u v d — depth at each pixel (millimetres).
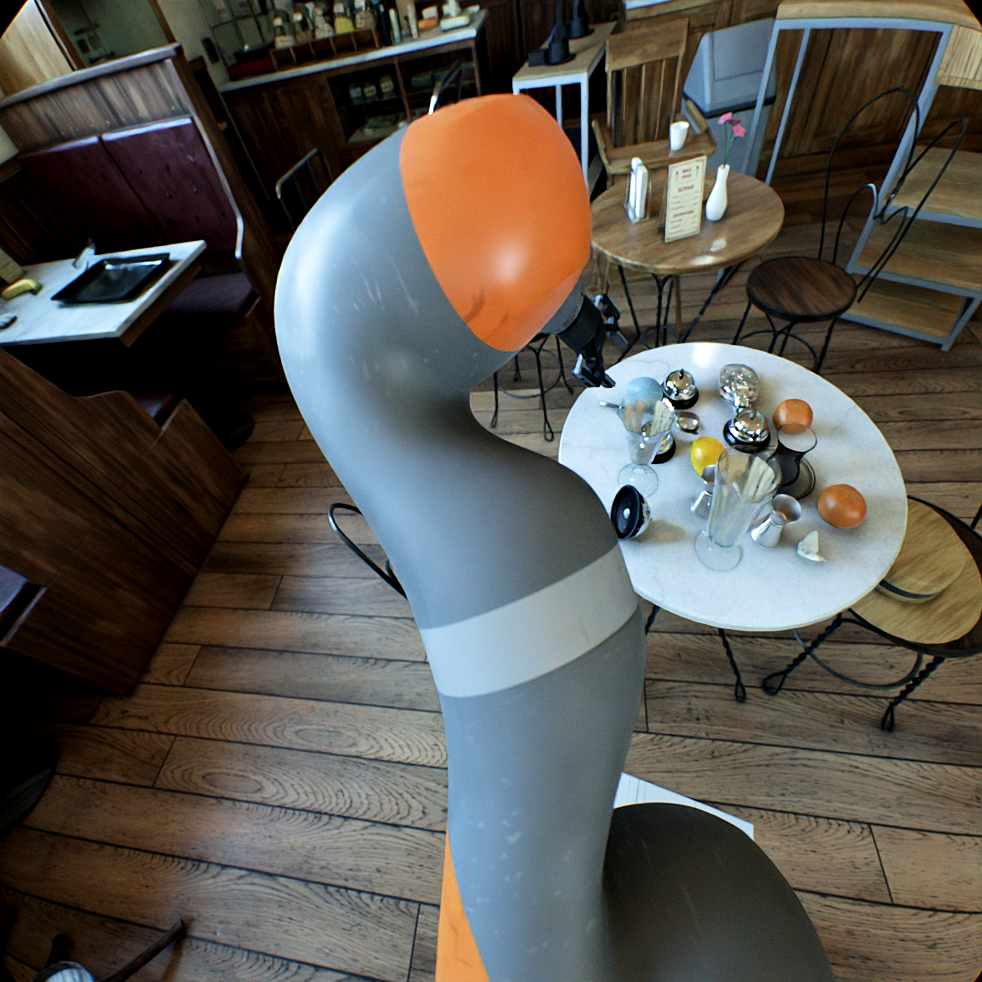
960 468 1525
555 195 218
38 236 2193
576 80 2491
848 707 1186
